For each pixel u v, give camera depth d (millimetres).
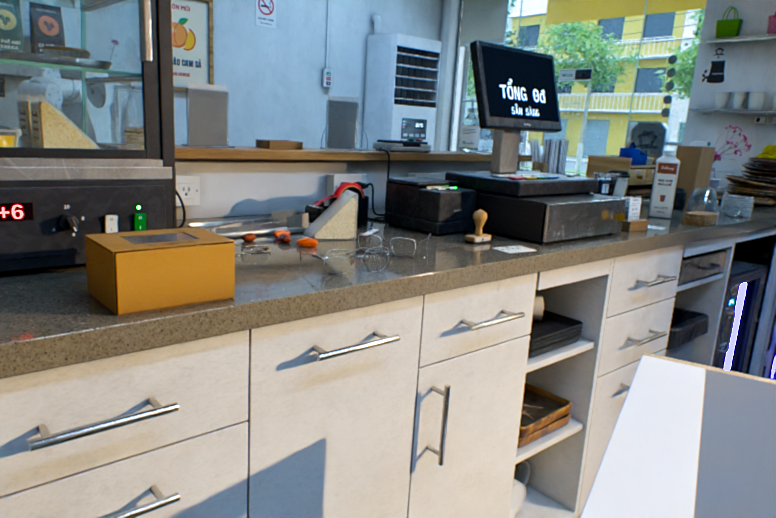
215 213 1529
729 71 3328
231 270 852
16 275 915
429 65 4597
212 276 834
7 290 840
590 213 1515
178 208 1463
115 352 736
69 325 720
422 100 4485
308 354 961
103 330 721
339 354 946
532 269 1293
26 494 723
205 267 825
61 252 930
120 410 776
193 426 851
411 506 1218
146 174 992
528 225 1436
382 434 1116
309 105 4210
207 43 3642
